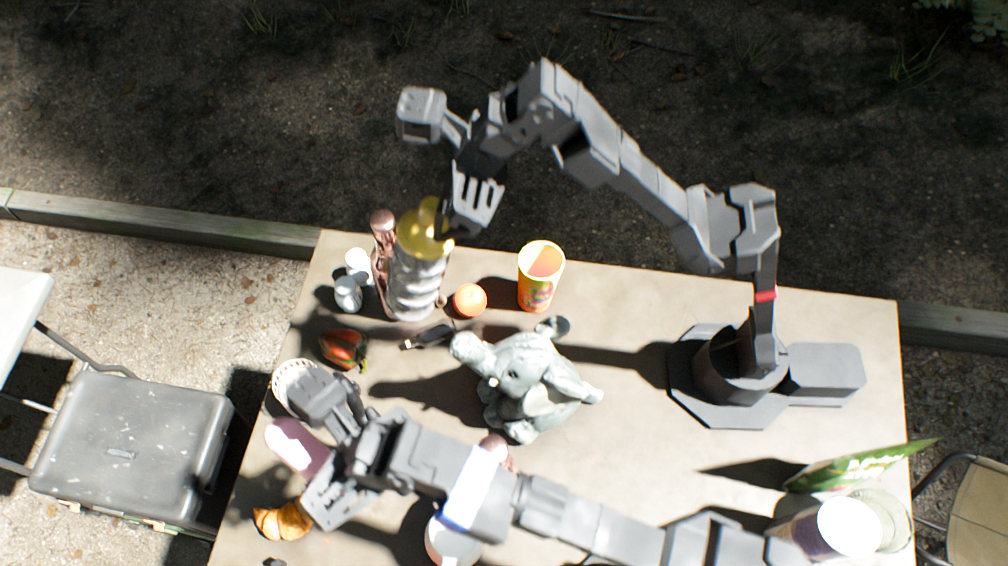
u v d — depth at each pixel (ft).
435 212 2.256
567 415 3.163
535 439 3.312
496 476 1.548
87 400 5.142
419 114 1.855
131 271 8.143
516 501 1.536
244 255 8.002
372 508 3.278
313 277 3.925
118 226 8.178
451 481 1.521
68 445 4.995
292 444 2.053
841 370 3.063
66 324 7.934
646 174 1.984
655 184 2.007
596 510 1.601
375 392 3.547
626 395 3.344
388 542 3.196
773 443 3.141
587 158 1.779
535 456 3.275
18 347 4.924
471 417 3.410
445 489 1.515
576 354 3.478
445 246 2.386
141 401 5.070
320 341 3.530
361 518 3.264
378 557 3.172
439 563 2.948
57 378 7.619
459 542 3.129
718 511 3.045
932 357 6.313
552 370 2.748
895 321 3.312
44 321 8.000
